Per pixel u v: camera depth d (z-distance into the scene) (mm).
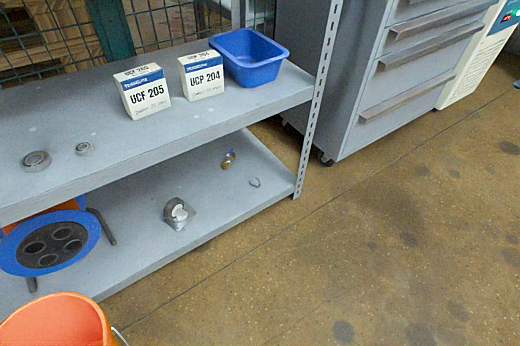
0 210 524
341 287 976
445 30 1028
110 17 837
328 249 1069
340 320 907
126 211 1046
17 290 853
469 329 896
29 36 857
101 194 1095
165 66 880
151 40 2217
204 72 721
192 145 693
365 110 1062
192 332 876
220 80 761
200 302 935
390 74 999
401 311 928
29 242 727
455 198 1240
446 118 1621
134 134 667
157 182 1140
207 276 995
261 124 1555
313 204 1205
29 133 663
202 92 756
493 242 1101
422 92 1169
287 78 846
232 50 893
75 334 799
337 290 969
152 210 1051
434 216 1176
